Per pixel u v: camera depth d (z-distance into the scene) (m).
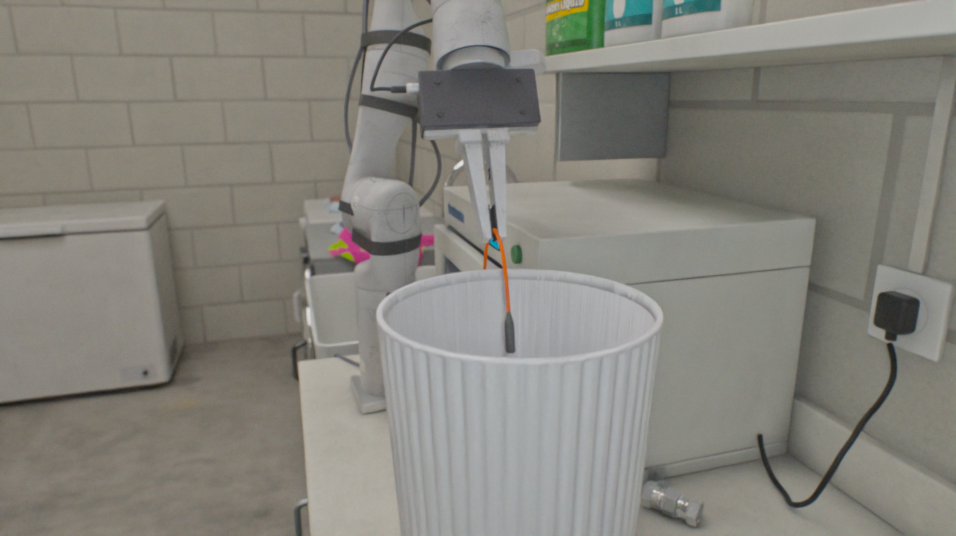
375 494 0.769
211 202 3.474
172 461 2.466
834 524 0.708
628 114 1.054
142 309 2.947
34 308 2.816
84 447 2.571
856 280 0.746
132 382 3.012
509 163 1.862
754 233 0.742
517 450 0.430
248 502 2.212
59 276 2.814
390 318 0.544
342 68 3.504
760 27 0.529
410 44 0.901
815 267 0.803
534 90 0.611
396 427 0.490
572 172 1.458
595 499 0.458
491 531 0.453
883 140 0.698
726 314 0.759
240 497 2.240
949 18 0.381
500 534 0.454
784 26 0.504
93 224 2.800
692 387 0.771
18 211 3.024
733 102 0.925
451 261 0.967
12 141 3.143
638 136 1.069
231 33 3.305
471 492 0.448
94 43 3.143
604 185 1.052
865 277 0.734
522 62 0.643
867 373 0.741
